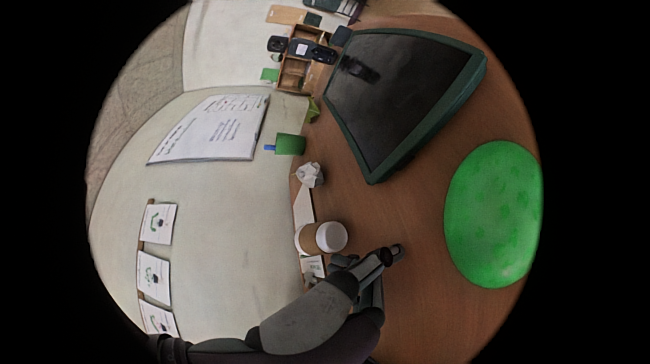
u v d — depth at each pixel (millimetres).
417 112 66
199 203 486
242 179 645
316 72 1418
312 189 332
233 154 697
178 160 519
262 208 600
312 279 287
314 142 322
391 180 115
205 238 422
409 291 77
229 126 830
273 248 517
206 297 289
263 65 1354
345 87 155
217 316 261
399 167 94
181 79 819
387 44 61
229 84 1449
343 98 163
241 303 339
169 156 503
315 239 171
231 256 433
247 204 583
